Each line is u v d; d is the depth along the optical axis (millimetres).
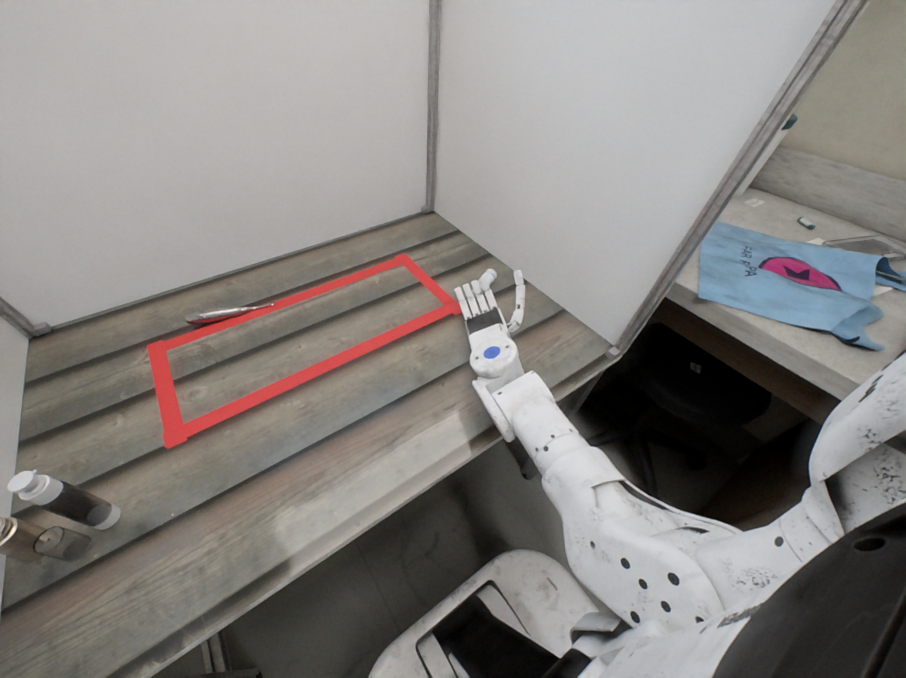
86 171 641
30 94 551
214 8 601
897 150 752
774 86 414
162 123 657
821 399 602
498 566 771
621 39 521
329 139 839
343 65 759
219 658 780
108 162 650
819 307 587
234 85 680
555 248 785
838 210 843
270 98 724
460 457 587
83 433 602
